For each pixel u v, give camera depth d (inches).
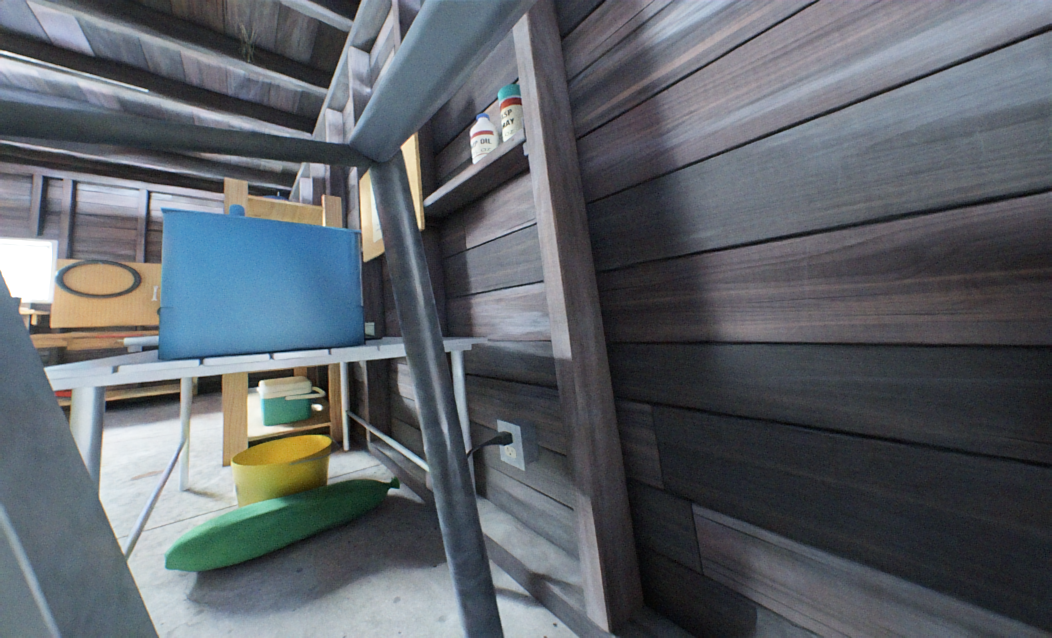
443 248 45.96
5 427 6.34
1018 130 12.07
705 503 20.11
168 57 81.25
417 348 15.98
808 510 16.50
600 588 21.30
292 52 81.61
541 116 25.70
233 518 32.74
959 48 13.06
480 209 38.97
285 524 33.31
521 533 31.14
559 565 26.82
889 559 14.46
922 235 13.79
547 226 25.02
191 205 140.74
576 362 23.15
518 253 33.61
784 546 17.19
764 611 17.84
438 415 15.82
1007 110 12.25
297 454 47.91
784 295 17.28
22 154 116.51
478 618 15.27
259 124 98.27
